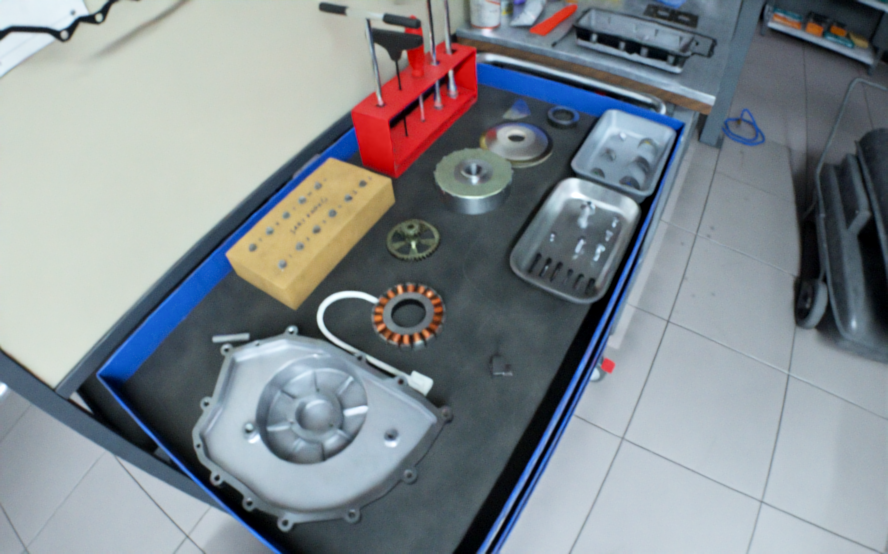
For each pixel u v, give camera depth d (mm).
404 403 480
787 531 1041
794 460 1161
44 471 1234
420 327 557
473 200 669
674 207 1819
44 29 313
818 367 1335
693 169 1963
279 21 595
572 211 667
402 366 545
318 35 669
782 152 2033
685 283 1584
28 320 434
